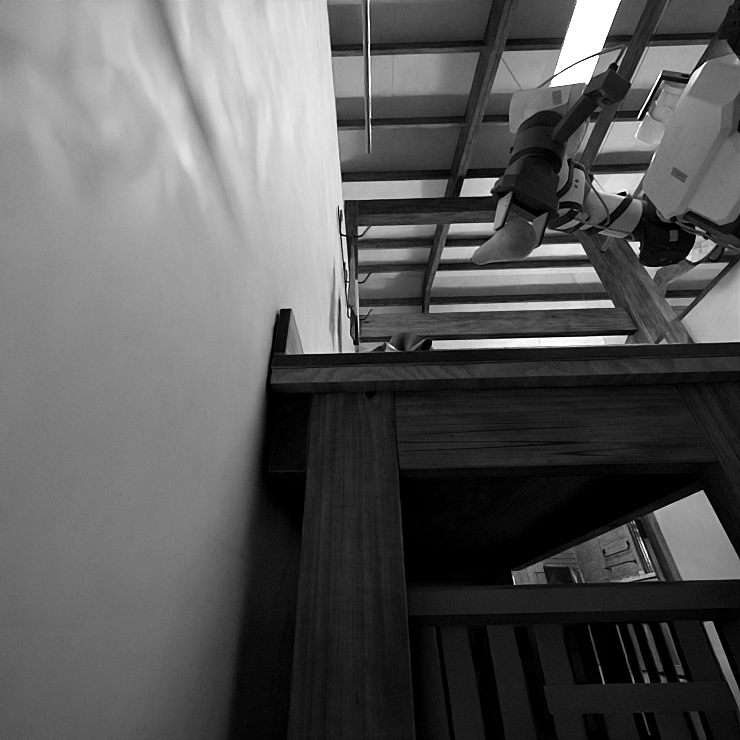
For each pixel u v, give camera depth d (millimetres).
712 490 370
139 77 189
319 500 347
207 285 262
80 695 141
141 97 190
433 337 2972
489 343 6849
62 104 140
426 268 5658
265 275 411
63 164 140
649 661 573
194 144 248
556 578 8129
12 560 116
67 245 141
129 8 183
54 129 136
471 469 367
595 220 897
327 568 315
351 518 338
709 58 1721
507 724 309
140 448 182
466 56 2909
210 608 253
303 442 381
